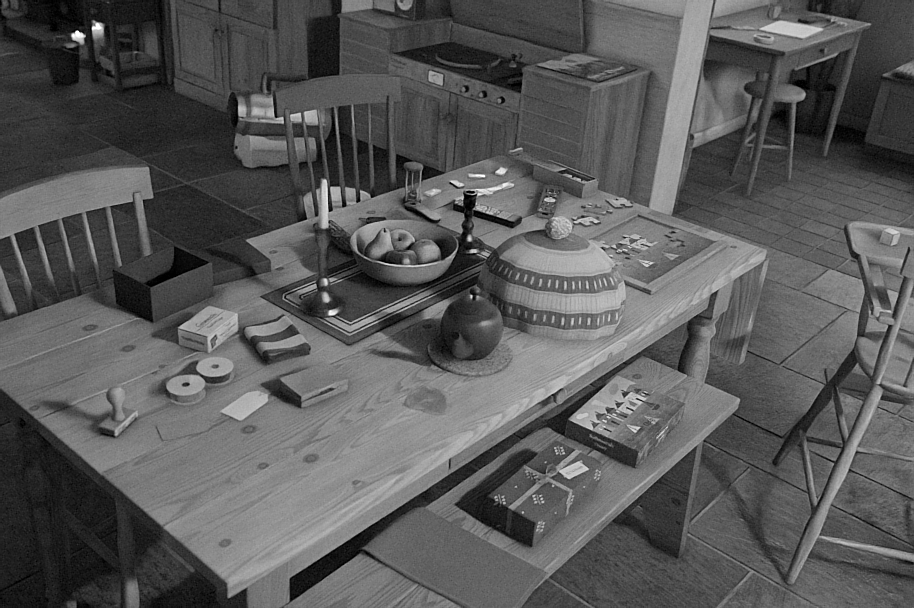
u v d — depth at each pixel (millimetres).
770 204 4889
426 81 4537
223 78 5504
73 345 1915
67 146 4958
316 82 3009
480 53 4648
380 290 2193
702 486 2873
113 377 1827
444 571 1868
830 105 5847
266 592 1540
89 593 2360
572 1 4291
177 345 1940
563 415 2357
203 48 5546
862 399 3349
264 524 1503
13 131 5095
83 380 1812
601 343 2055
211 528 1488
